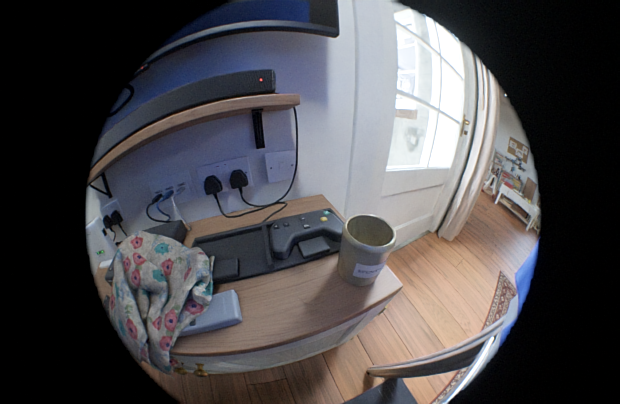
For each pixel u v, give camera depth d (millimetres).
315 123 364
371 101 353
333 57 266
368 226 226
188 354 111
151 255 170
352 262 186
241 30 117
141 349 66
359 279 197
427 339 483
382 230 211
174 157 271
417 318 593
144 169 239
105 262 156
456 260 860
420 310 626
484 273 687
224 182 355
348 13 173
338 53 261
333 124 381
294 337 153
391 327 584
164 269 179
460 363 88
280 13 109
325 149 416
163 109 146
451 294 652
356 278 198
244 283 216
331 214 309
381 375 312
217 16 70
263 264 237
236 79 178
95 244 120
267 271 228
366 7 146
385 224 202
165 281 158
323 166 445
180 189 292
